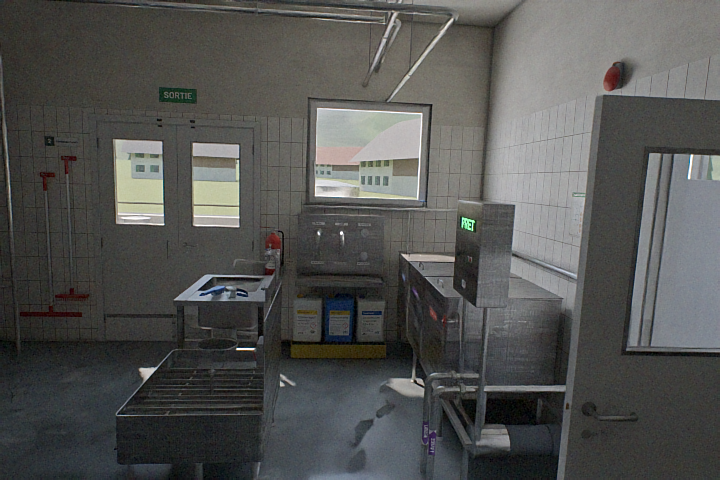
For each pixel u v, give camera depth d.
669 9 2.248
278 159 4.627
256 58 4.479
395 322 4.967
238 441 2.337
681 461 1.528
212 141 4.550
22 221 4.495
